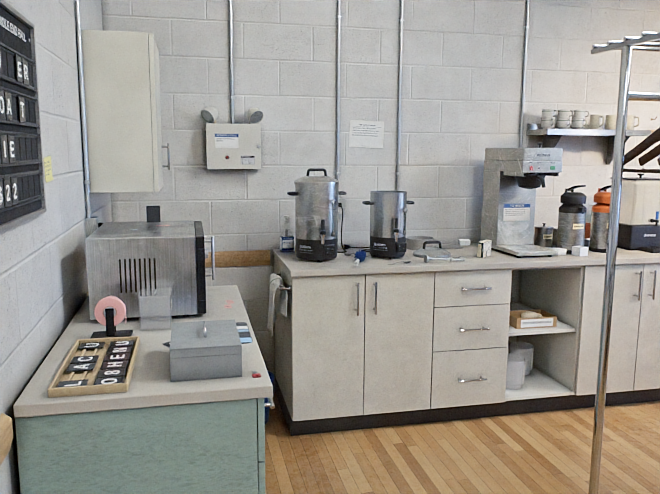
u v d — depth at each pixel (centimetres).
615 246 179.3
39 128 177.8
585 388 356.4
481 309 334.1
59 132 214.9
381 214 334.8
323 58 364.7
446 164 391.5
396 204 333.6
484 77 388.4
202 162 358.4
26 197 164.1
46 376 162.0
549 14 391.6
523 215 368.8
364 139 377.4
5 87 148.2
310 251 327.0
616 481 285.0
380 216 335.3
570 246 360.3
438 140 388.0
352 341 320.5
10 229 153.2
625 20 403.8
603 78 406.6
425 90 381.3
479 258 343.8
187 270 215.7
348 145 375.8
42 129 189.9
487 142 395.4
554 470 294.5
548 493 274.7
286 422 343.1
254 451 159.5
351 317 318.4
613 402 370.6
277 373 373.1
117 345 183.0
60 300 208.7
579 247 352.6
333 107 370.4
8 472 145.9
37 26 187.3
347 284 315.2
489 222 375.7
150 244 211.6
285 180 370.6
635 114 415.8
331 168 375.6
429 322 328.5
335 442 321.3
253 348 185.8
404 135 382.6
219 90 354.5
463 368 337.1
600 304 350.1
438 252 344.2
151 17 340.8
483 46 385.2
